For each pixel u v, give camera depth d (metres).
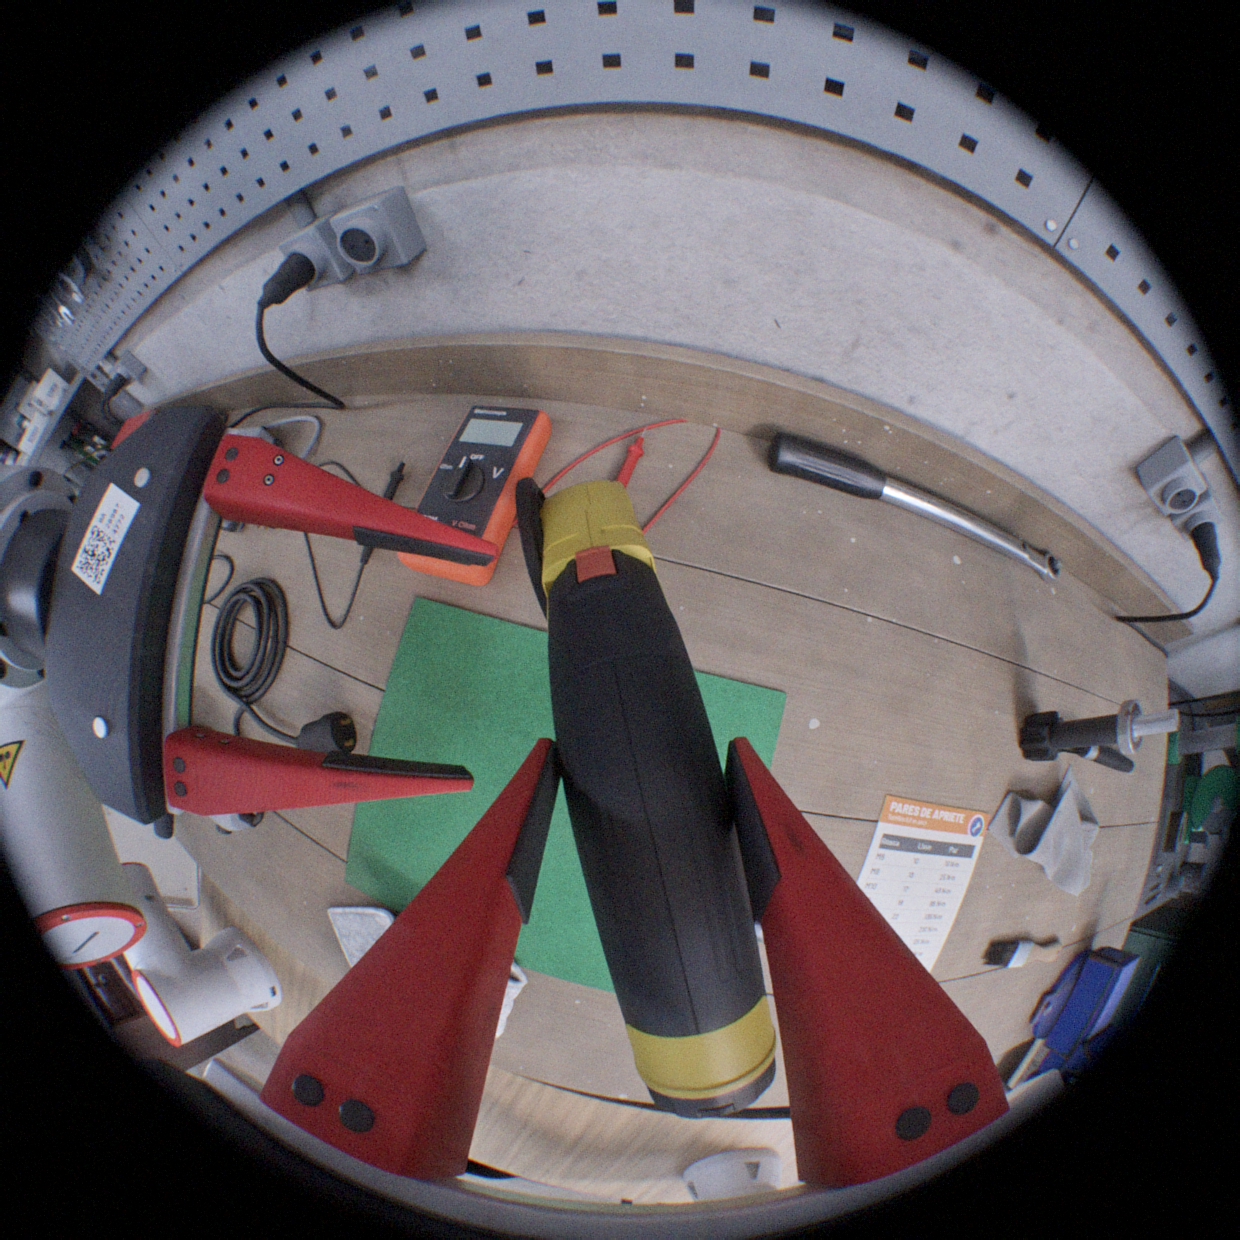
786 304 0.246
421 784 0.102
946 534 0.333
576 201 0.197
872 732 0.291
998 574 0.318
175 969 0.163
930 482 0.321
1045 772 0.256
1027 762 0.263
